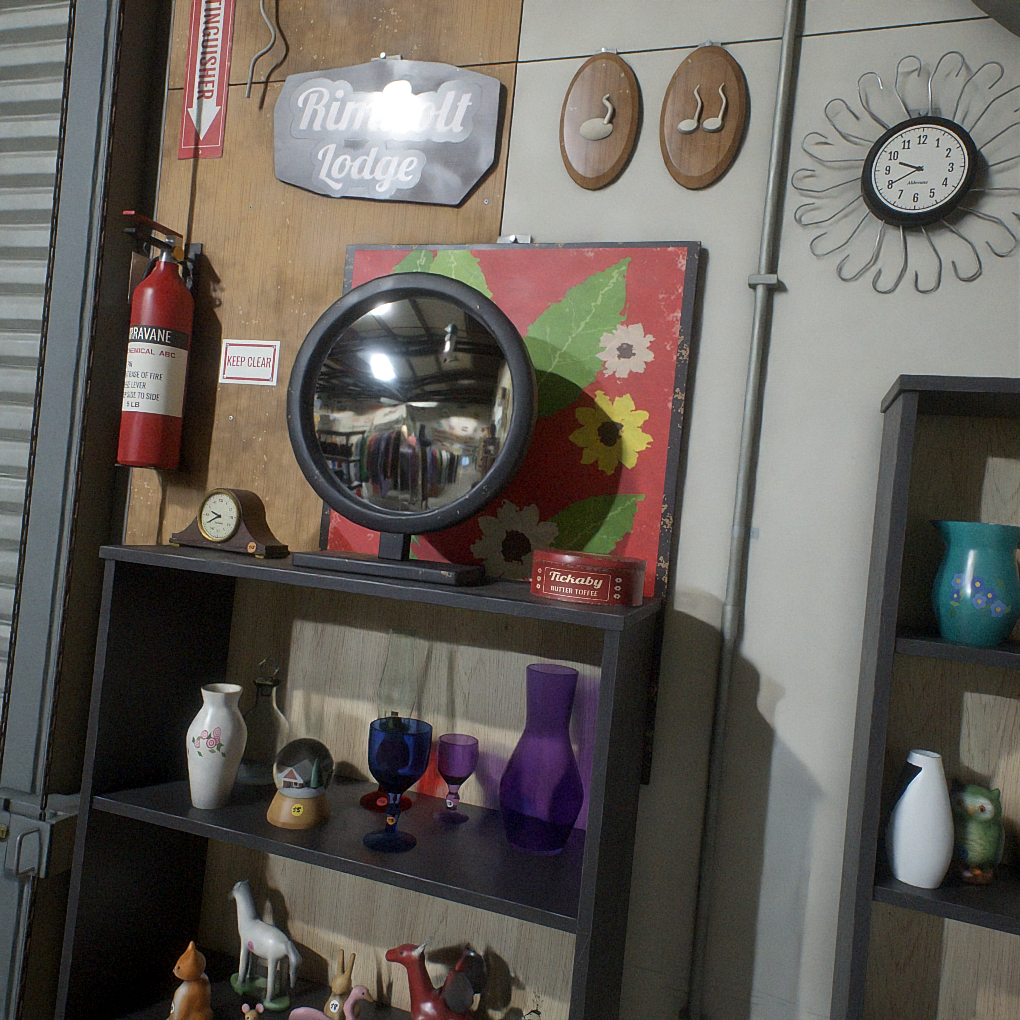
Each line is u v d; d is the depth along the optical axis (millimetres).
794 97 1291
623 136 1357
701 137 1316
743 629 1287
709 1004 1284
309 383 1287
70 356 1616
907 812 1042
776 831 1261
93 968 1299
